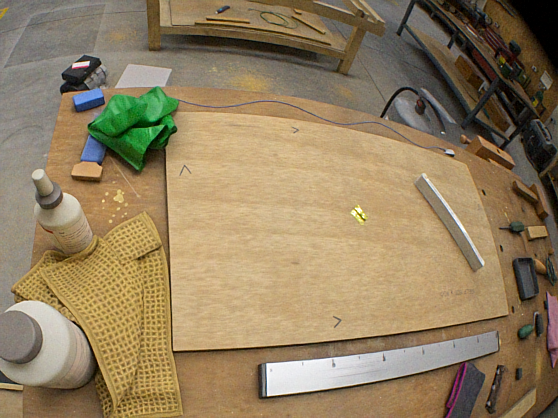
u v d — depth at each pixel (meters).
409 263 0.477
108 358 0.403
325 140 0.545
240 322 0.462
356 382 0.427
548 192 1.524
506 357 0.422
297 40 1.520
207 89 0.595
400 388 0.433
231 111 0.577
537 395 0.374
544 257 0.482
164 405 0.443
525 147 1.592
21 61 1.760
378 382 0.439
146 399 0.442
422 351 0.431
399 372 0.426
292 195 0.512
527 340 0.423
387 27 2.029
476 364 0.428
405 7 2.405
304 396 0.442
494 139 1.640
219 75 1.643
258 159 0.532
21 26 1.924
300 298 0.468
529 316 0.439
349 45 1.434
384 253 0.483
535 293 0.444
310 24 1.584
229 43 1.745
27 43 1.828
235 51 1.718
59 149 0.562
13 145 1.542
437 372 0.434
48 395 0.453
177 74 1.647
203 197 0.513
